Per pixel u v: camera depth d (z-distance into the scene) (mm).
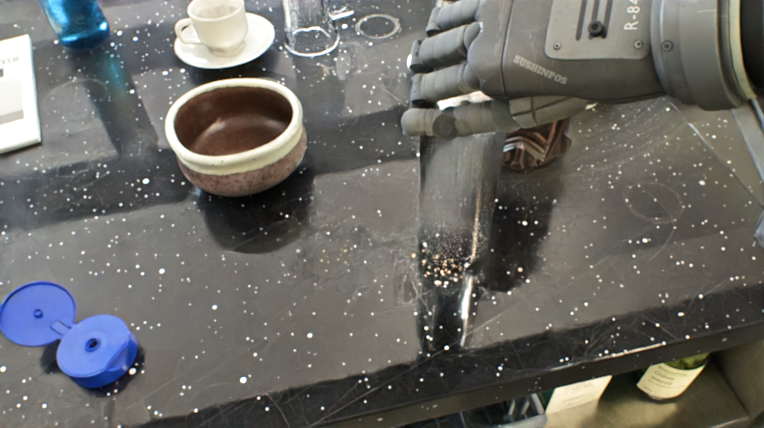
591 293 445
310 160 554
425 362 413
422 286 455
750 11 193
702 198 503
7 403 405
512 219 496
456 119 278
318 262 475
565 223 491
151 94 633
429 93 283
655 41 216
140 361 422
